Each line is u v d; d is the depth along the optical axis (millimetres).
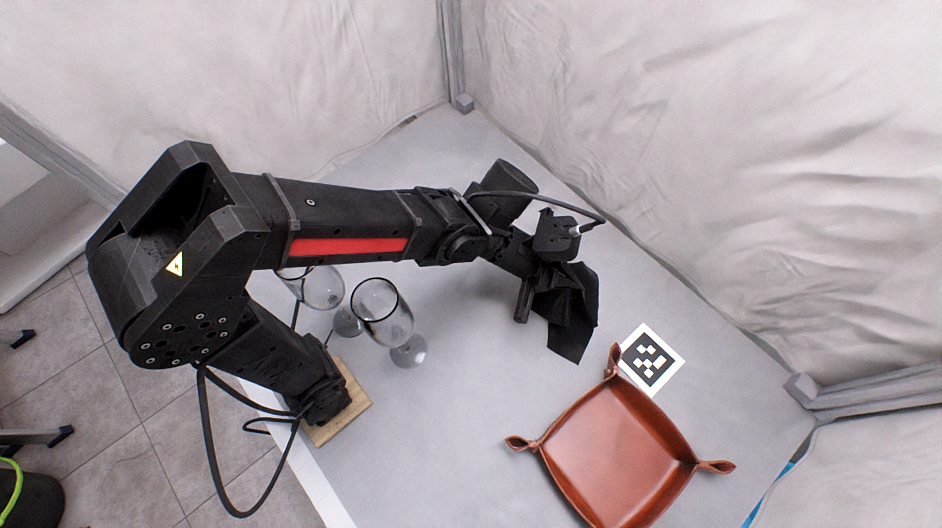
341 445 574
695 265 647
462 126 836
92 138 502
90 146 506
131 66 475
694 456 520
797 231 471
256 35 545
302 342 438
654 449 567
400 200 372
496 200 460
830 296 497
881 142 362
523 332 644
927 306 418
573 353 628
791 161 435
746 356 626
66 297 1466
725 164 494
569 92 617
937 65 309
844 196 409
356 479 555
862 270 445
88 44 439
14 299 1436
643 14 464
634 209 677
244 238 225
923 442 420
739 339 637
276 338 352
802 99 392
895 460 426
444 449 571
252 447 1245
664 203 606
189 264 224
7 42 403
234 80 568
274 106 627
